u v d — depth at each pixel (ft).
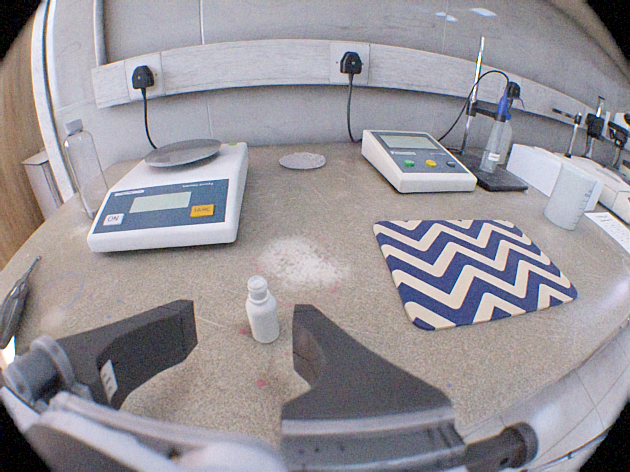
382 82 1.812
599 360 2.814
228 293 0.760
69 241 0.945
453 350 0.594
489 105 2.153
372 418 0.167
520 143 2.443
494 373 0.523
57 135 1.633
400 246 0.946
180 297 0.735
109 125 1.736
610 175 1.584
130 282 0.770
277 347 0.615
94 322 0.617
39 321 0.571
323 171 1.586
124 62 1.397
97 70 1.363
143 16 1.340
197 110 1.847
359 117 2.094
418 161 1.442
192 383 0.516
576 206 1.271
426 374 0.545
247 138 2.051
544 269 0.818
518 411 2.584
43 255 0.848
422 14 1.638
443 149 1.607
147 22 1.376
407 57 1.712
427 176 1.324
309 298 0.755
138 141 1.873
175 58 1.474
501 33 1.734
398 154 1.488
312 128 2.093
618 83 1.981
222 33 1.558
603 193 1.387
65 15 1.072
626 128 1.484
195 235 0.880
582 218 1.211
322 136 2.144
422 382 0.203
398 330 0.657
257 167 1.642
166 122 1.844
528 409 2.565
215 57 1.532
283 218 1.123
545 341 0.574
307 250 0.942
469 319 0.658
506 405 0.449
